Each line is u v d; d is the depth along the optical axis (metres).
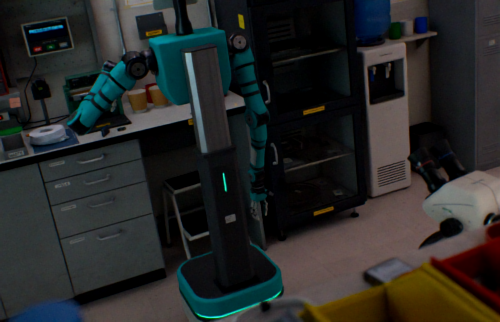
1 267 2.984
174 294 3.259
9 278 3.015
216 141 2.533
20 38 3.235
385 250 3.401
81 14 3.316
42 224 2.999
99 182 3.001
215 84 2.459
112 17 3.411
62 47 3.228
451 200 1.294
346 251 3.444
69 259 3.105
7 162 2.821
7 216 2.923
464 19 3.870
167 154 3.772
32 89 2.986
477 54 3.869
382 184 3.993
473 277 0.592
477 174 1.322
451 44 4.044
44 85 3.002
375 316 0.580
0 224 2.922
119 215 3.138
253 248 3.079
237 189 2.620
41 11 3.236
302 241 3.614
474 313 0.451
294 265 3.376
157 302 3.209
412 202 3.898
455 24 3.959
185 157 3.824
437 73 4.254
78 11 3.306
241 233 2.690
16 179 2.889
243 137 3.378
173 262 3.576
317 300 0.642
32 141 2.980
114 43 3.457
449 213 1.301
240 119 3.347
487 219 1.244
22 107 3.321
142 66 2.496
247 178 3.499
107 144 2.975
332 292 0.652
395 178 4.019
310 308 0.474
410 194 4.008
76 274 3.143
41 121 3.398
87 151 2.978
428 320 0.515
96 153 2.998
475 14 3.772
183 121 3.089
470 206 1.257
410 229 3.583
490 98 4.016
